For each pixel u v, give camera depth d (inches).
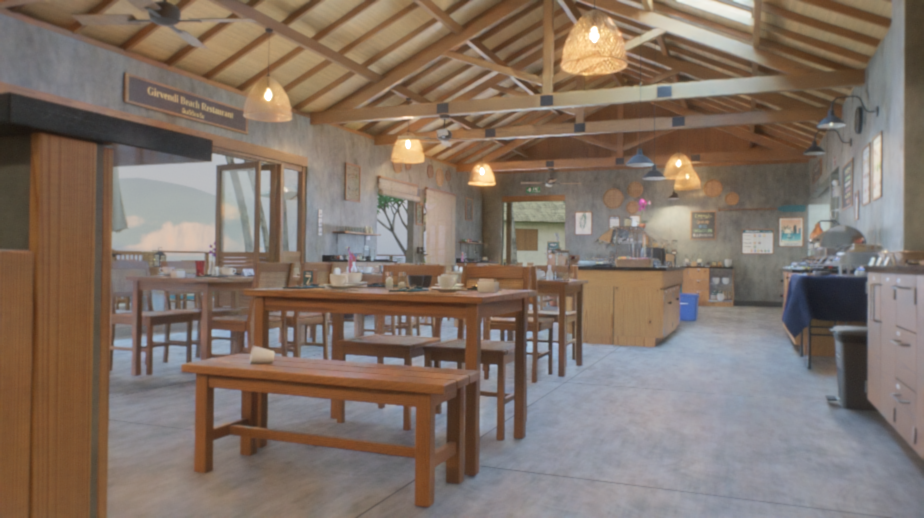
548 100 367.97
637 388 199.90
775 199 603.76
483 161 567.03
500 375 139.45
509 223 756.67
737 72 412.92
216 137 347.57
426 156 576.10
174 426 148.10
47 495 37.99
